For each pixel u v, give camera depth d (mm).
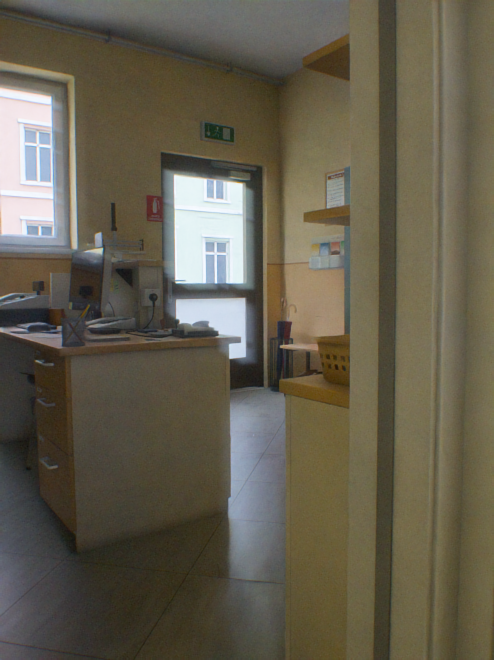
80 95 4069
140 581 1736
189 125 4606
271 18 3939
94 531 1958
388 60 730
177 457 2138
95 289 2837
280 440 3388
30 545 1984
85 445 1924
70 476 1900
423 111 693
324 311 4759
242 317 5171
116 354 1973
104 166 4207
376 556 790
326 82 4598
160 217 4497
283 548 1958
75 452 1905
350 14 787
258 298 5197
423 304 709
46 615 1545
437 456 714
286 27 4079
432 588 728
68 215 4257
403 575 755
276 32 4160
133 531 2046
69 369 1880
